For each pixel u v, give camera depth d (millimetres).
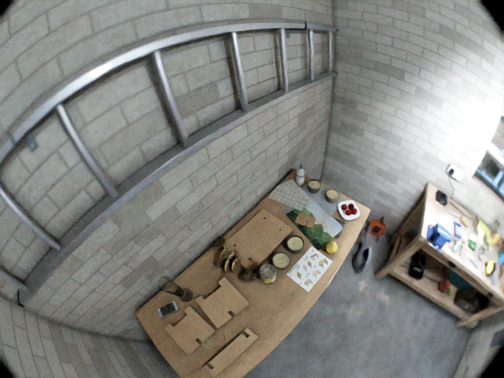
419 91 776
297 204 1161
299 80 950
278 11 586
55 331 335
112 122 416
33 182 274
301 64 892
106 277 589
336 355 1031
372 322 1148
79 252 462
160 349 637
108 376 391
